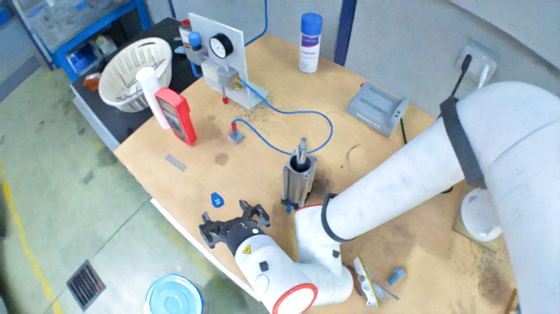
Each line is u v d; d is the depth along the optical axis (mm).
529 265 135
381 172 336
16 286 1182
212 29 625
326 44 888
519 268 147
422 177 280
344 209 391
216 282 1332
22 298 1146
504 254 540
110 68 994
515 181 158
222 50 627
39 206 1523
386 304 508
